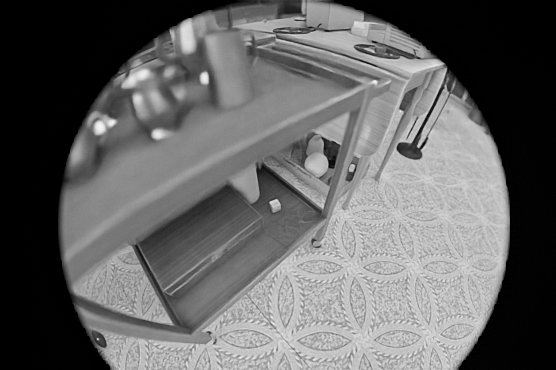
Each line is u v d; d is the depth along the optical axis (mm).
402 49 567
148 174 259
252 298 867
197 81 428
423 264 950
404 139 1539
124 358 704
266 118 333
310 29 731
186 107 363
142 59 524
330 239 1030
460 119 1834
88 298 832
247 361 731
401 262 958
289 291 884
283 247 717
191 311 594
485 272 912
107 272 914
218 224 658
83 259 179
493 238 1027
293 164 1236
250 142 253
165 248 607
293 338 780
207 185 248
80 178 251
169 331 428
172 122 308
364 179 1272
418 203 1167
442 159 1416
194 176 226
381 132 620
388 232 1053
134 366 692
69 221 216
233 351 750
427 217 1110
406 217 1109
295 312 835
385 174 1301
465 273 916
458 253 979
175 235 634
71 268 170
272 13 2433
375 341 767
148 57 526
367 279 913
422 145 1314
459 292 864
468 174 1334
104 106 305
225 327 799
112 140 311
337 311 837
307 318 822
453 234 1045
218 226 653
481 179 1312
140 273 919
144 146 296
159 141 301
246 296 871
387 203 1164
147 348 738
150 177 256
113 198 236
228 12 372
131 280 897
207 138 302
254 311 837
